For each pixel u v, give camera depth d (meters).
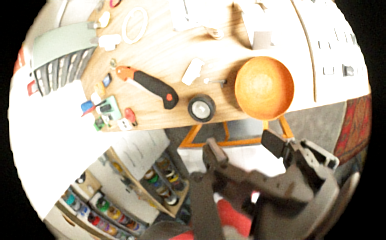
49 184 0.216
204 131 1.480
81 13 0.229
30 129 0.178
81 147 0.538
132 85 0.367
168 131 1.721
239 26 0.187
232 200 0.063
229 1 0.163
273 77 0.198
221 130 1.382
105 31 0.305
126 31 0.280
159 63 0.295
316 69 0.135
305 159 0.054
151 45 0.278
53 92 0.371
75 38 0.240
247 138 1.294
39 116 0.263
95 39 0.329
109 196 1.039
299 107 0.203
